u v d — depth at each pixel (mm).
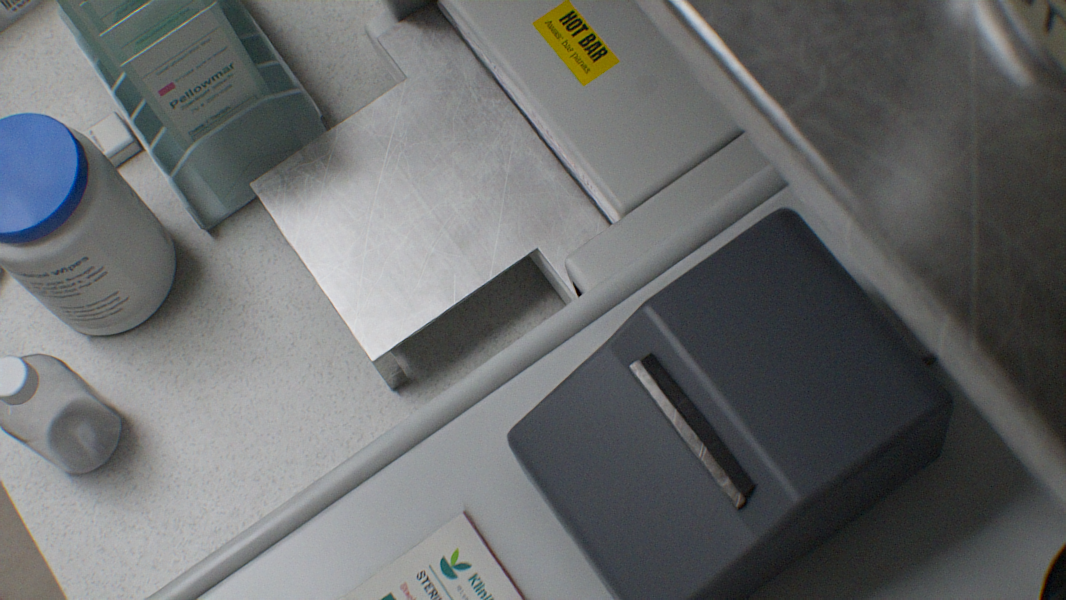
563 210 1180
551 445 697
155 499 1214
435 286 1174
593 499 685
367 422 1211
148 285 1238
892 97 315
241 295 1263
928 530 713
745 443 656
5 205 1118
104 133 1308
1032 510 710
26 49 1375
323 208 1209
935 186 307
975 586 702
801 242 682
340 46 1329
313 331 1244
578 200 1181
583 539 686
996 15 318
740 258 683
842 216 315
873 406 652
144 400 1244
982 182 306
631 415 683
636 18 1142
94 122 1339
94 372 1259
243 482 1209
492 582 731
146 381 1250
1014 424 298
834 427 652
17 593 2167
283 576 750
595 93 1126
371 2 1340
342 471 764
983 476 718
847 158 312
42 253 1131
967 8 319
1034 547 704
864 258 318
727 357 669
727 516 659
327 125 1271
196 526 1202
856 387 656
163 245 1252
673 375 674
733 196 784
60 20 1381
